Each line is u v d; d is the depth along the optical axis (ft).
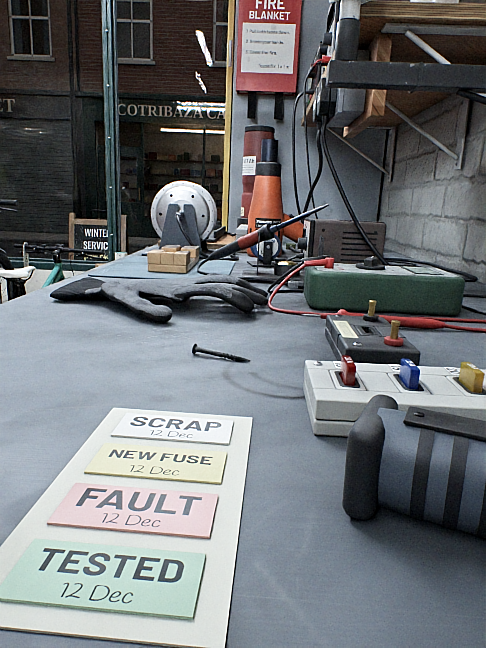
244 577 0.473
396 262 3.350
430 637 0.415
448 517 0.522
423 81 1.797
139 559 0.482
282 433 0.775
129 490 0.596
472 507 0.505
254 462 0.684
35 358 1.078
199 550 0.503
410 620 0.432
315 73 3.817
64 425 0.770
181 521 0.542
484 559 0.512
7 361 1.051
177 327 1.393
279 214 3.234
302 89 4.677
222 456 0.685
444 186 3.236
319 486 0.632
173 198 3.105
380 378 0.856
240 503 0.585
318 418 0.760
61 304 1.622
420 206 3.704
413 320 1.478
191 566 0.476
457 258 2.967
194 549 0.505
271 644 0.402
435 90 1.853
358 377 0.857
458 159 2.952
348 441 0.544
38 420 0.783
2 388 0.904
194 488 0.612
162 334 1.314
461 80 1.791
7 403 0.841
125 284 1.597
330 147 4.797
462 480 0.505
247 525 0.550
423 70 1.788
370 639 0.411
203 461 0.669
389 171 4.549
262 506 0.585
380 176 4.846
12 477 0.623
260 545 0.518
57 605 0.426
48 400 0.861
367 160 4.813
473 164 2.810
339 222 2.545
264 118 4.755
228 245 2.352
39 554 0.483
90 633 0.402
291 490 0.621
